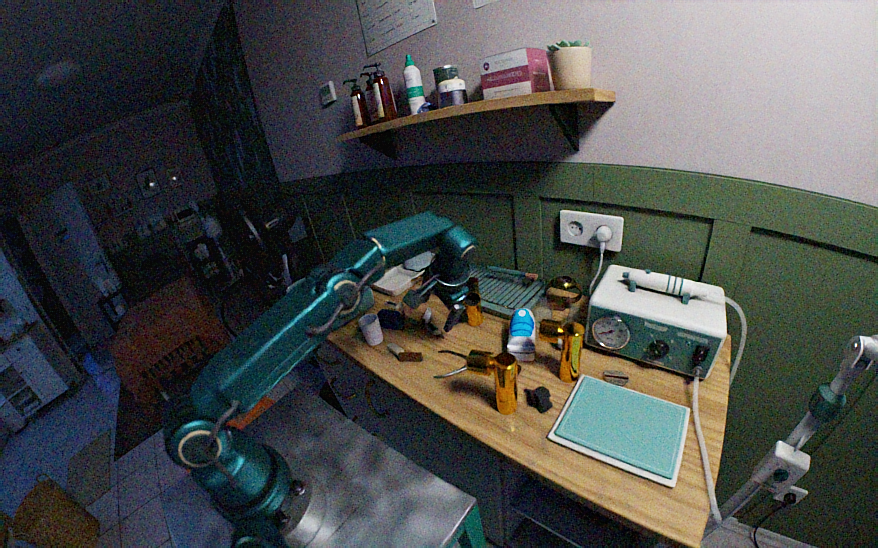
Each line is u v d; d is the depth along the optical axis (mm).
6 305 1510
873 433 291
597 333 540
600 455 378
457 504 357
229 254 4300
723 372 435
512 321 613
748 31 268
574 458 394
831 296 335
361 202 1282
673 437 359
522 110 642
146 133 3001
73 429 1564
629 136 516
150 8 1120
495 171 769
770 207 374
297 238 1645
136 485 1173
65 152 2247
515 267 897
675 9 329
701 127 411
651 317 454
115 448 1401
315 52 993
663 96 431
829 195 287
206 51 2011
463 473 656
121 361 1359
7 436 1422
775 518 540
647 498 312
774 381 476
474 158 803
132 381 1387
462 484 707
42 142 1783
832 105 225
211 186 3918
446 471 734
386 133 947
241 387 271
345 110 1054
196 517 353
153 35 1433
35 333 1691
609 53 452
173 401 259
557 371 546
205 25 1668
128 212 3114
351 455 448
